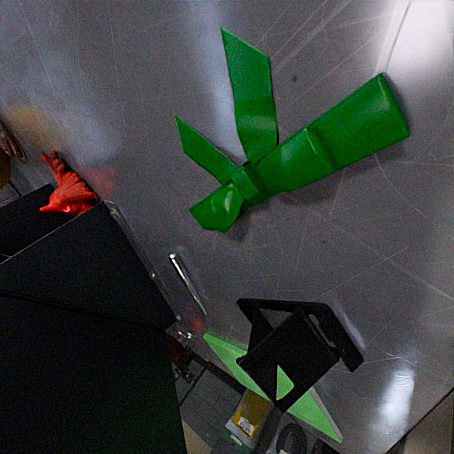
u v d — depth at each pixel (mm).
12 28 220
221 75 131
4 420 228
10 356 257
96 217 350
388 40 86
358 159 110
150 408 380
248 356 207
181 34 130
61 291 337
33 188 602
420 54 84
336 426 375
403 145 103
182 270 327
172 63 144
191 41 129
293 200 154
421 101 91
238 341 401
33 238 473
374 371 221
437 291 135
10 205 434
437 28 78
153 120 185
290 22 99
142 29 142
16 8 198
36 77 249
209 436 3705
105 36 161
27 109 315
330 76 103
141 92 174
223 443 1710
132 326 440
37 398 259
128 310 436
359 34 89
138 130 204
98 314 391
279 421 1738
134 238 378
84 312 382
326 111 109
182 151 188
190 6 118
